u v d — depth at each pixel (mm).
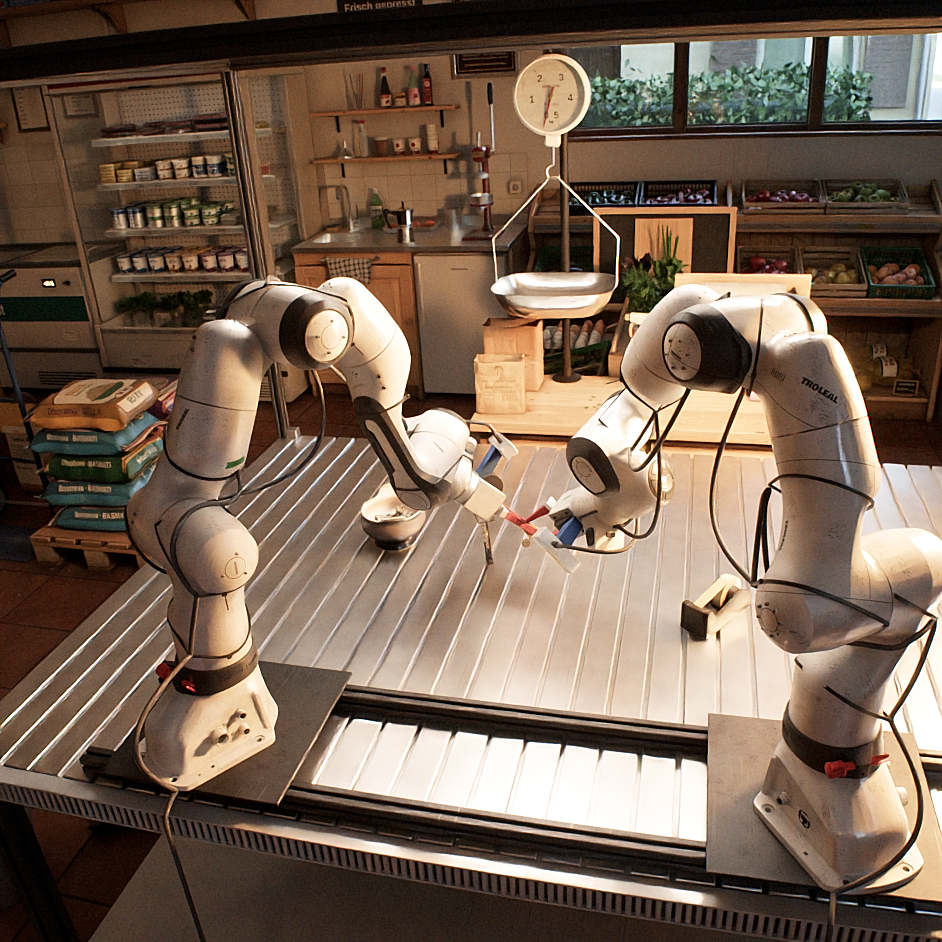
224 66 2021
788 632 931
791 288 2436
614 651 1509
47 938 1566
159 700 1273
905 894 991
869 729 1021
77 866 2166
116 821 1267
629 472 1363
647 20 676
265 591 1741
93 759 1286
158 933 1722
